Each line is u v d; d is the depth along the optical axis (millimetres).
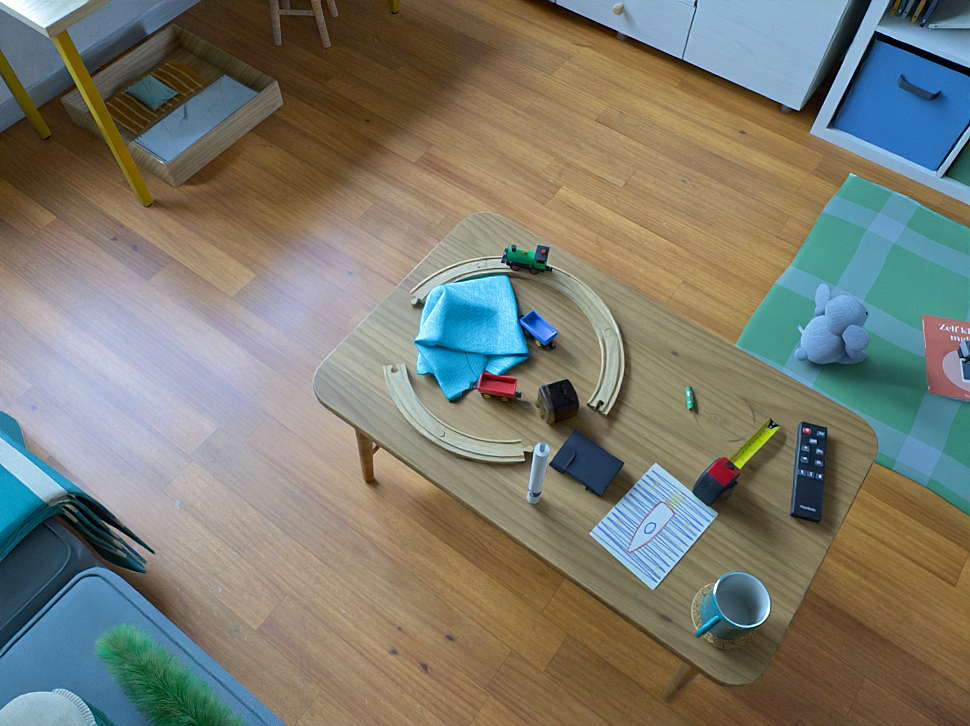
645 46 2607
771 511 1286
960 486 1791
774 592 1217
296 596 1655
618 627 1626
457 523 1741
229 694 1171
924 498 1778
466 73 2530
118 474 1797
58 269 2104
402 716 1535
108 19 2484
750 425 1369
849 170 2315
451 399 1388
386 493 1777
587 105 2455
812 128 2379
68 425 1861
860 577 1683
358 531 1730
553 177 2292
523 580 1675
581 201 2244
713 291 2080
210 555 1699
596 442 1350
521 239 1585
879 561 1702
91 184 2267
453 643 1607
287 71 2530
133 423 1865
